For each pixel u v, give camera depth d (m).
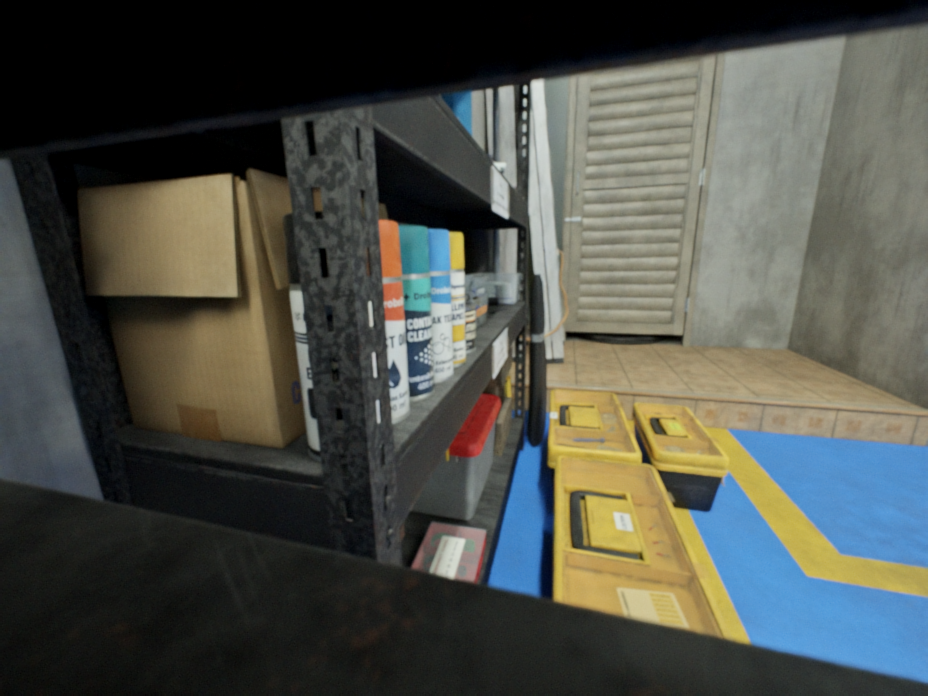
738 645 0.060
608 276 2.526
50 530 0.089
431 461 0.425
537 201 1.974
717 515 1.100
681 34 0.052
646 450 1.196
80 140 0.086
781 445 1.485
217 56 0.072
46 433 0.346
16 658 0.060
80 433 0.371
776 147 2.160
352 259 0.246
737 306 2.393
